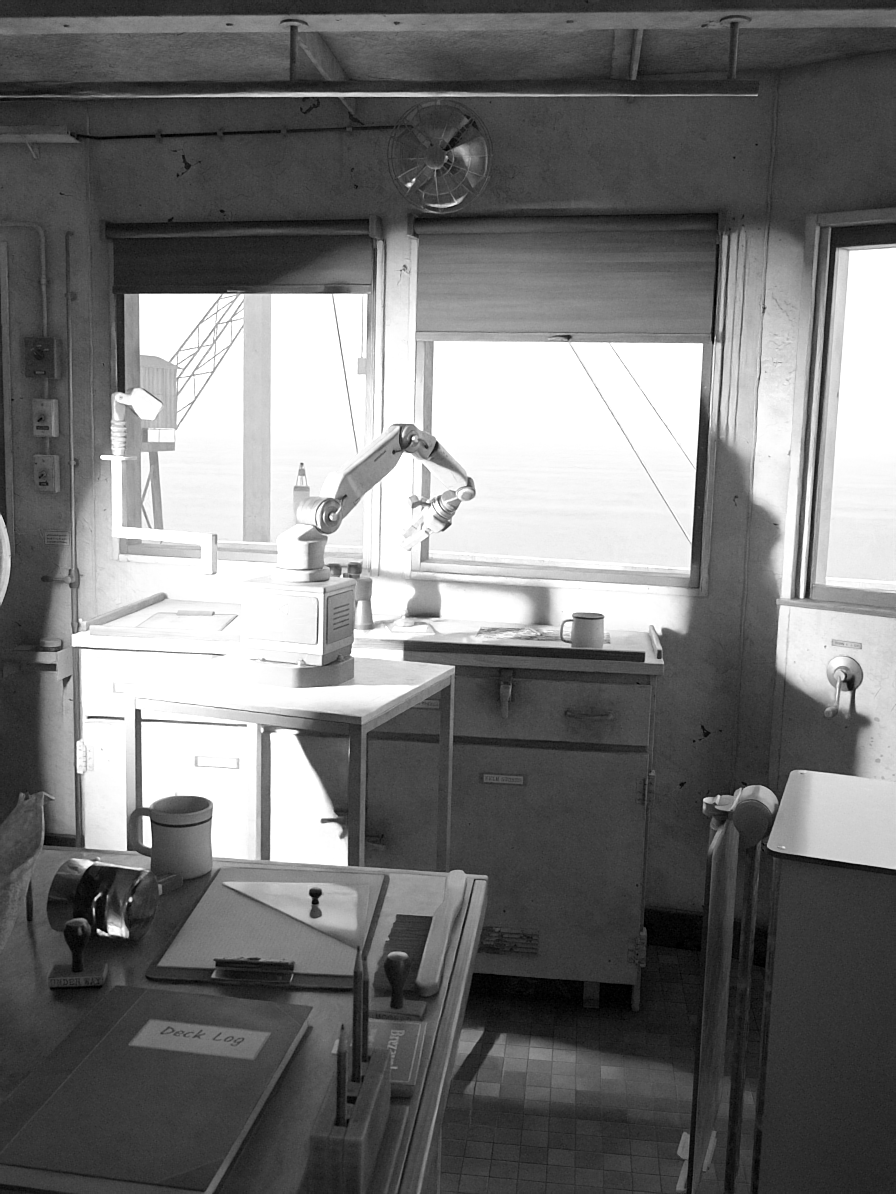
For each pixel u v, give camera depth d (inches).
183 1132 36.78
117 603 143.61
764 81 117.62
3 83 93.17
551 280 124.34
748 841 71.13
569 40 110.29
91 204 137.61
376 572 134.32
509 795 113.91
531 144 124.12
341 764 115.35
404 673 103.31
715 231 119.82
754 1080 104.42
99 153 136.52
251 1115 38.52
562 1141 94.67
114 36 112.81
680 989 121.13
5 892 49.84
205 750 116.71
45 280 138.81
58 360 139.46
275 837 117.16
